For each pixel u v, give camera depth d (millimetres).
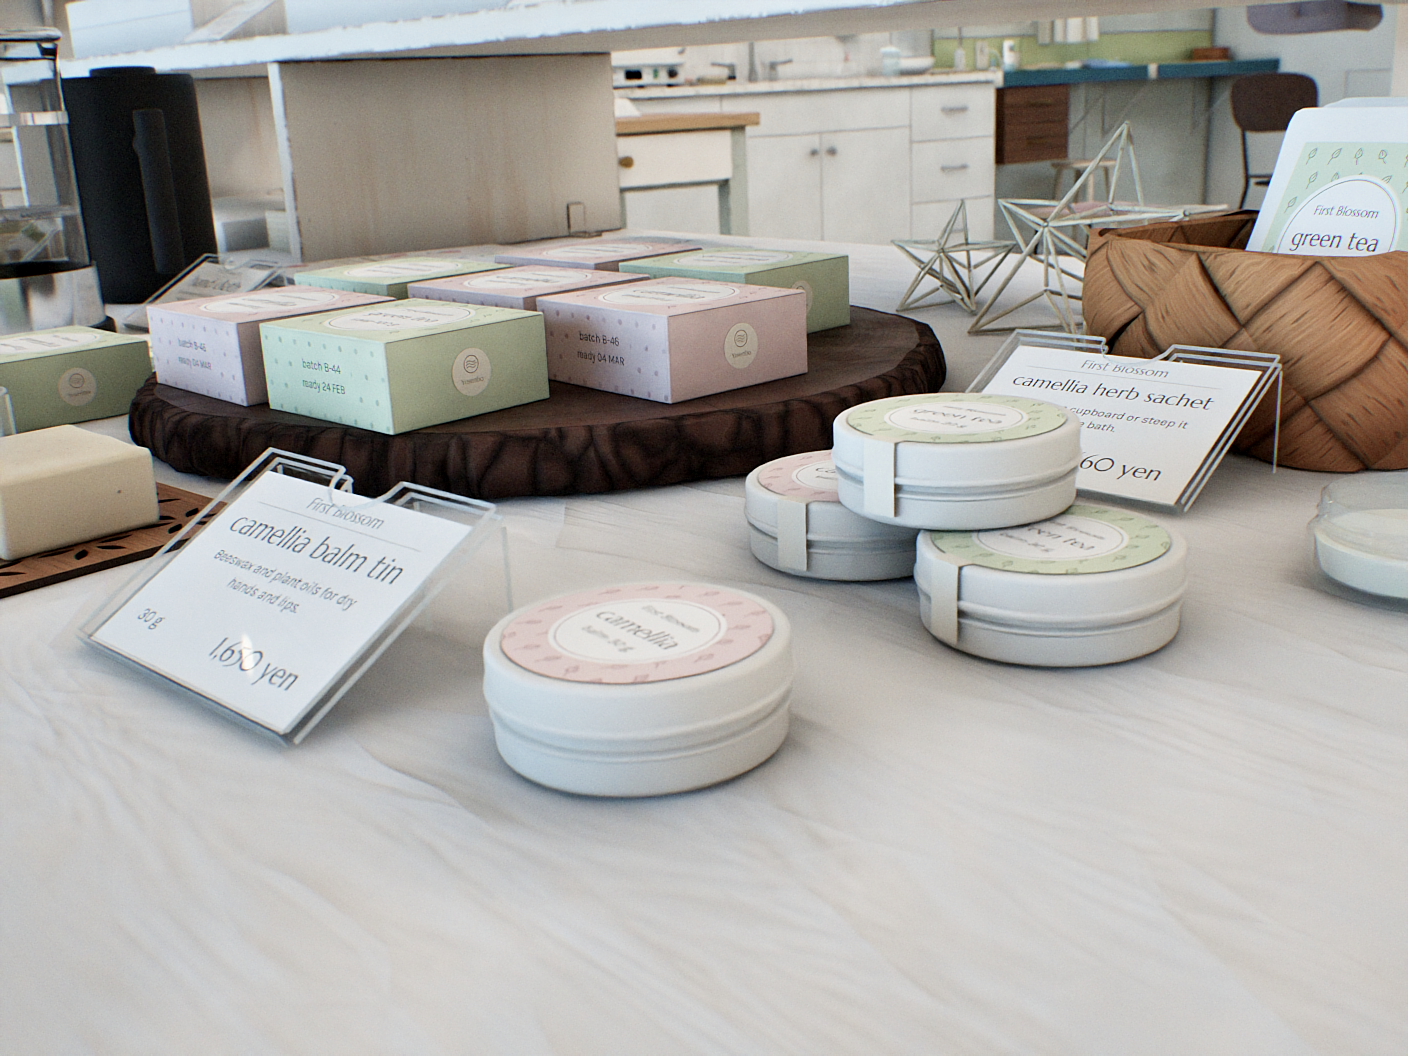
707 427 527
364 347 517
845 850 276
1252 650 360
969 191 5955
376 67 1268
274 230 1426
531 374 559
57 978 247
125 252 1072
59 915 266
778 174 5452
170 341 617
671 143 3358
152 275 1080
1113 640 351
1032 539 375
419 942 253
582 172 1438
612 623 326
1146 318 554
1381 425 494
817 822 287
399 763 321
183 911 266
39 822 301
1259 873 262
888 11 797
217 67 1321
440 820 295
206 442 558
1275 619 379
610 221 1473
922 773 305
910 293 884
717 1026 227
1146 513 474
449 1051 224
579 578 436
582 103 1424
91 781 318
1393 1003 225
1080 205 4969
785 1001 232
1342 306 486
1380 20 2618
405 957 249
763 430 532
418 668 374
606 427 517
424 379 523
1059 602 346
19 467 473
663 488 530
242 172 1862
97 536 485
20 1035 232
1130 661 357
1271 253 505
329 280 701
